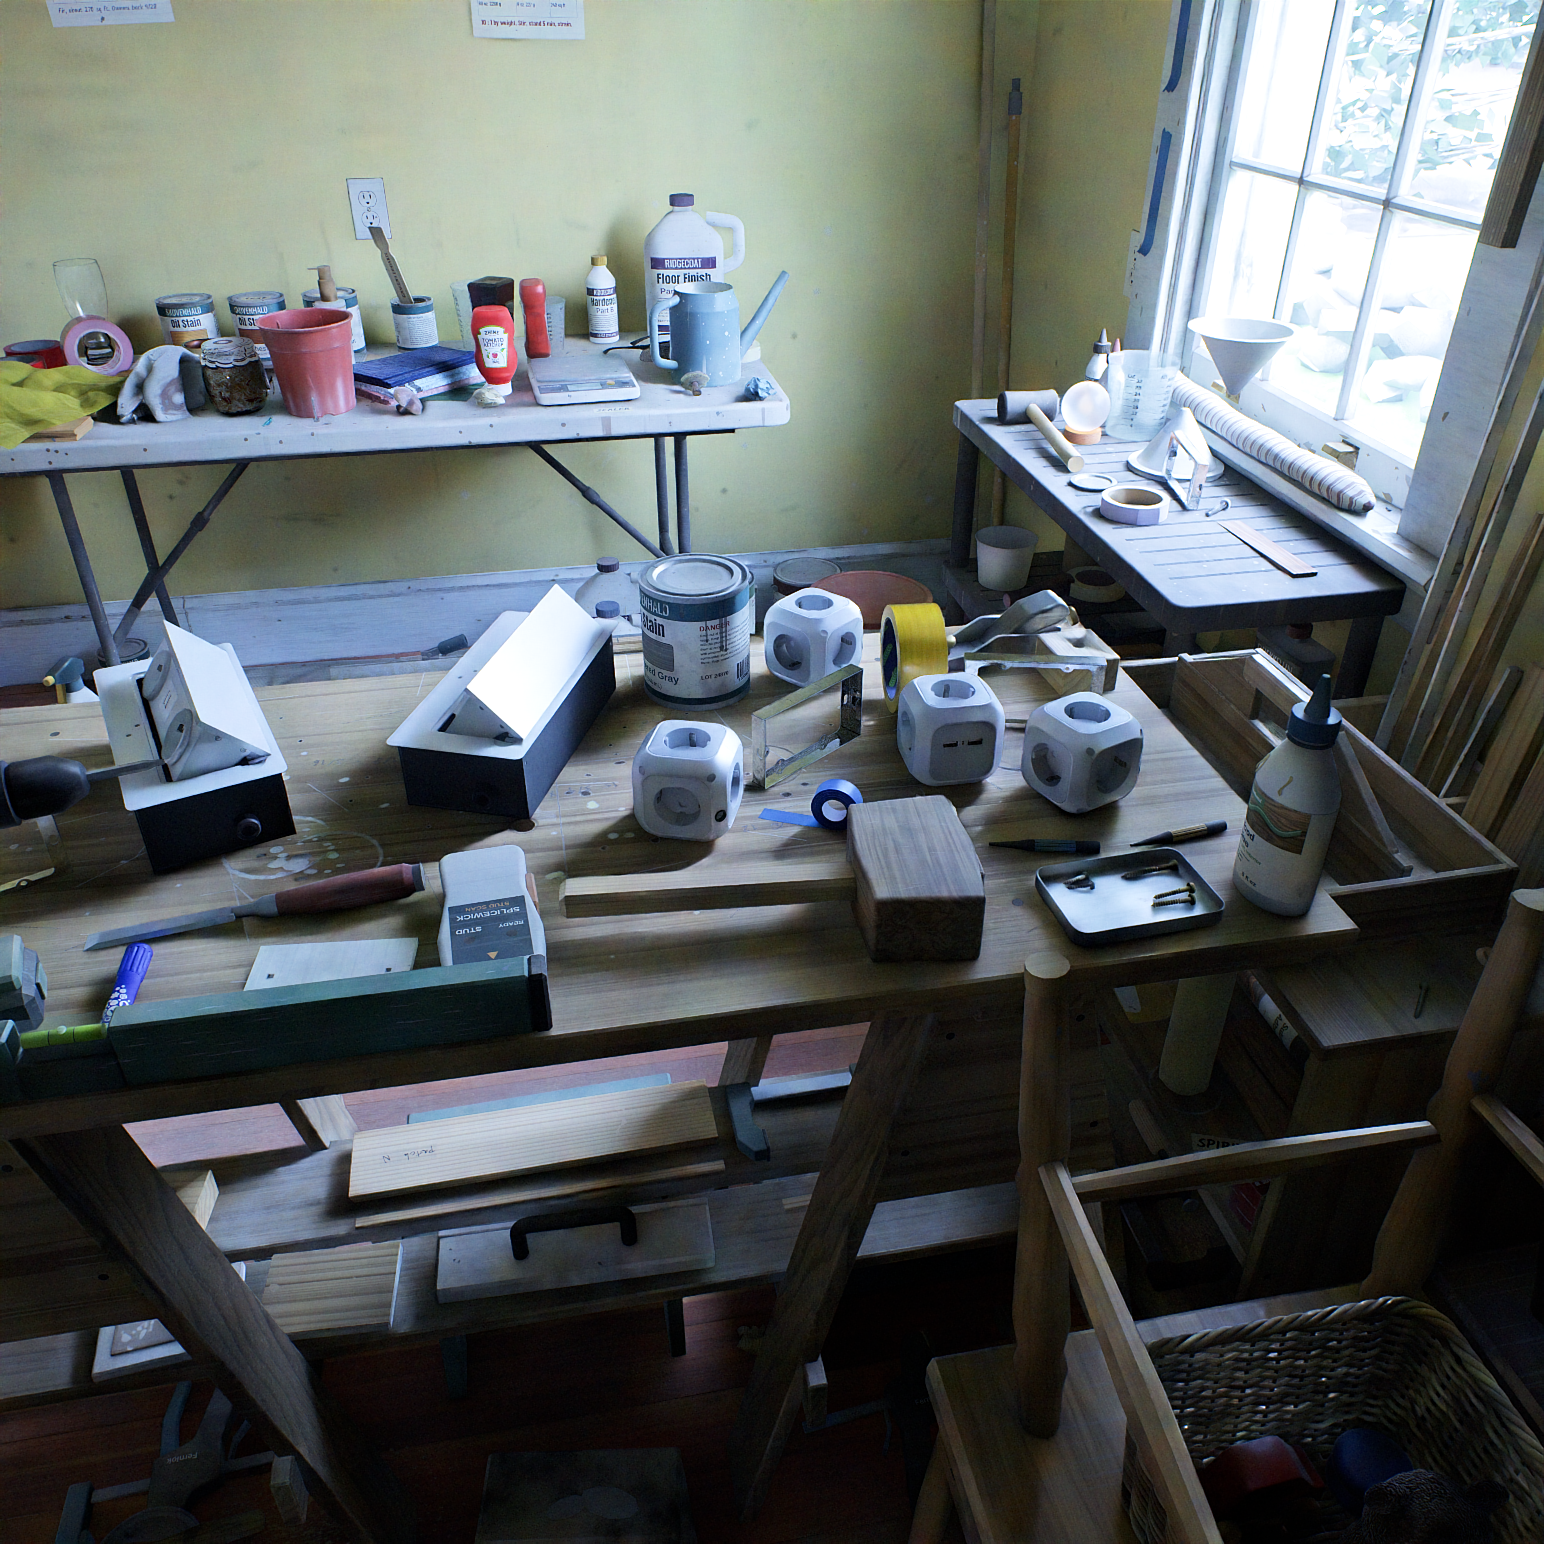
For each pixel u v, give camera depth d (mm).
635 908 941
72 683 2521
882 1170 1089
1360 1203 1223
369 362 2402
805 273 2846
